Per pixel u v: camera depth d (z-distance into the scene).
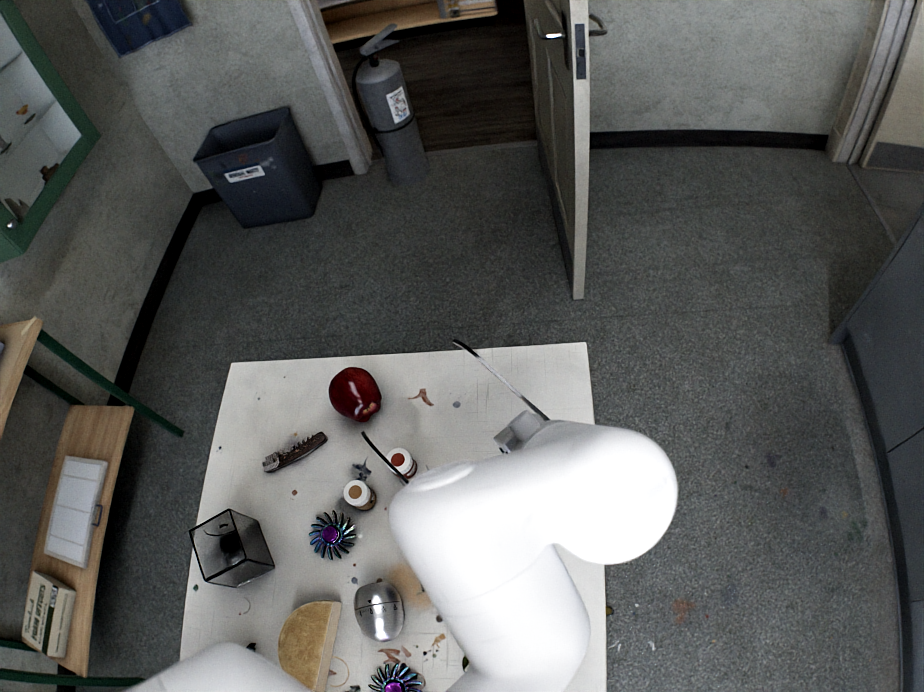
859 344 1.317
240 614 0.579
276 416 0.741
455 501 0.228
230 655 0.146
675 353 1.642
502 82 2.732
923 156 1.768
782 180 1.987
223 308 2.134
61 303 1.609
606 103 2.047
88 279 1.768
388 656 0.530
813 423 1.399
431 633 0.540
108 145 1.842
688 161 2.136
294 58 1.873
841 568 1.129
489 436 0.668
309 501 0.658
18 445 1.325
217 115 2.104
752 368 1.553
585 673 0.482
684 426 1.501
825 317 1.589
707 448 1.446
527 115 2.503
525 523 0.229
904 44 1.322
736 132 2.082
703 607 1.191
